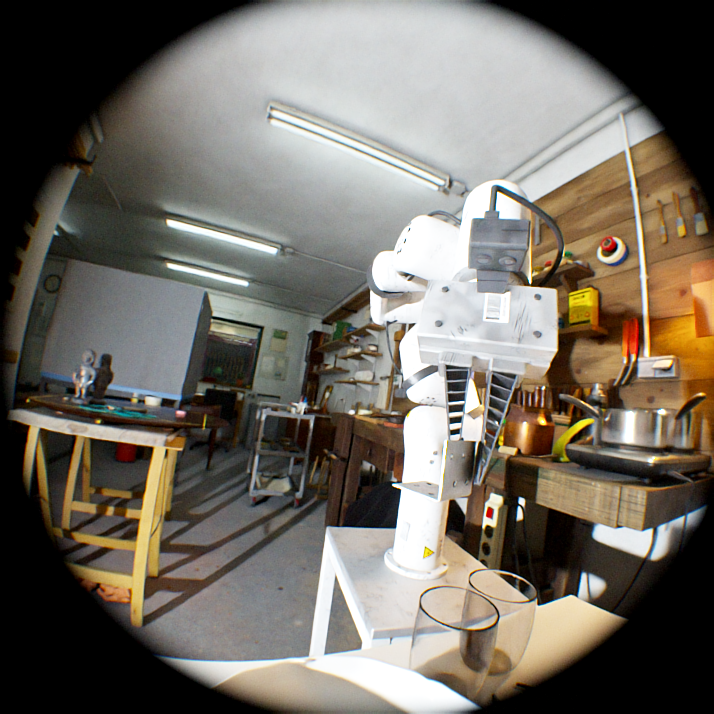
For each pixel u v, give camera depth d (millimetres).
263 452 2685
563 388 1457
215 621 1166
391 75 1470
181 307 2214
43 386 1824
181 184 2587
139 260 4551
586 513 701
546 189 1769
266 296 5628
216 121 1873
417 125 1767
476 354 269
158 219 3242
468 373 261
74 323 1925
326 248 3508
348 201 2613
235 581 1497
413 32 1228
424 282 538
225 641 1060
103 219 3311
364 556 616
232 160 2245
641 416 755
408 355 717
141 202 2915
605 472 829
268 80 1559
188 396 2526
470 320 265
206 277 5006
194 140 2052
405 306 727
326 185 2440
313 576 1684
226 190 2634
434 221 383
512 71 1331
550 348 239
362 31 1251
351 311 4553
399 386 2882
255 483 2910
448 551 685
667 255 1102
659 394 1066
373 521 1693
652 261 1158
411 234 383
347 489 2162
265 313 5944
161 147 2128
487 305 268
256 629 1174
